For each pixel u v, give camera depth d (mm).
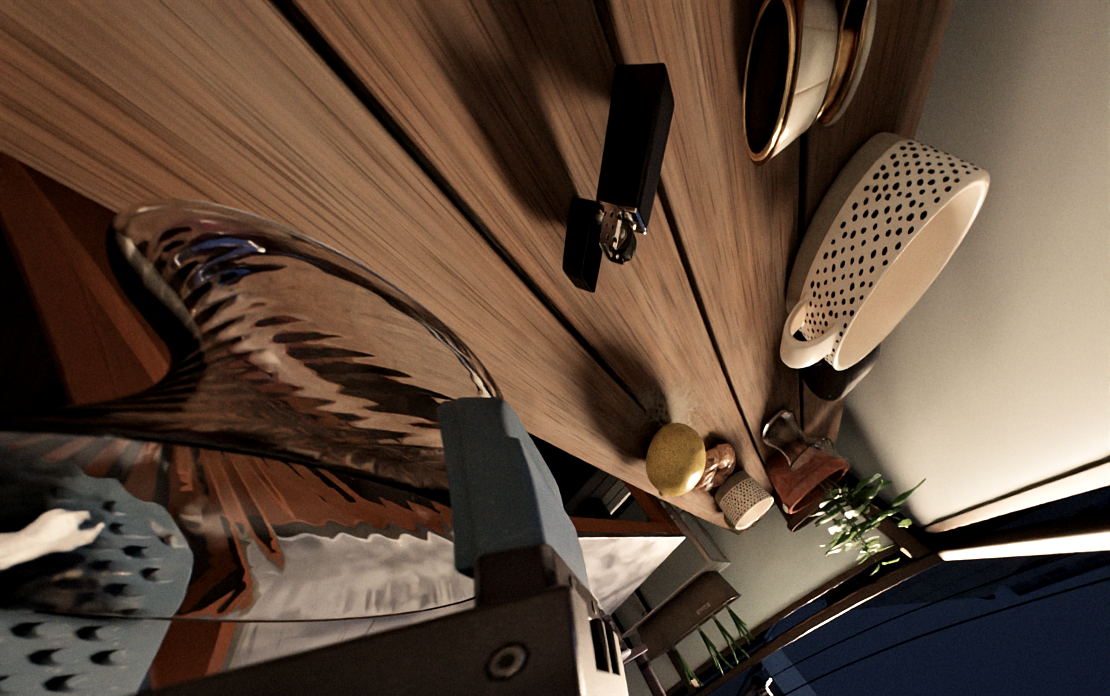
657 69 166
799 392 485
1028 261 332
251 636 323
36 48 135
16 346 669
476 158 169
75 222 353
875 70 247
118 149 145
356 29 146
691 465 323
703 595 958
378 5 145
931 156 250
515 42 160
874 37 236
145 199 151
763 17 192
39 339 669
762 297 302
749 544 1141
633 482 395
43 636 71
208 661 569
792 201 263
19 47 135
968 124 316
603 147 186
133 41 137
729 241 250
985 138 313
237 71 143
